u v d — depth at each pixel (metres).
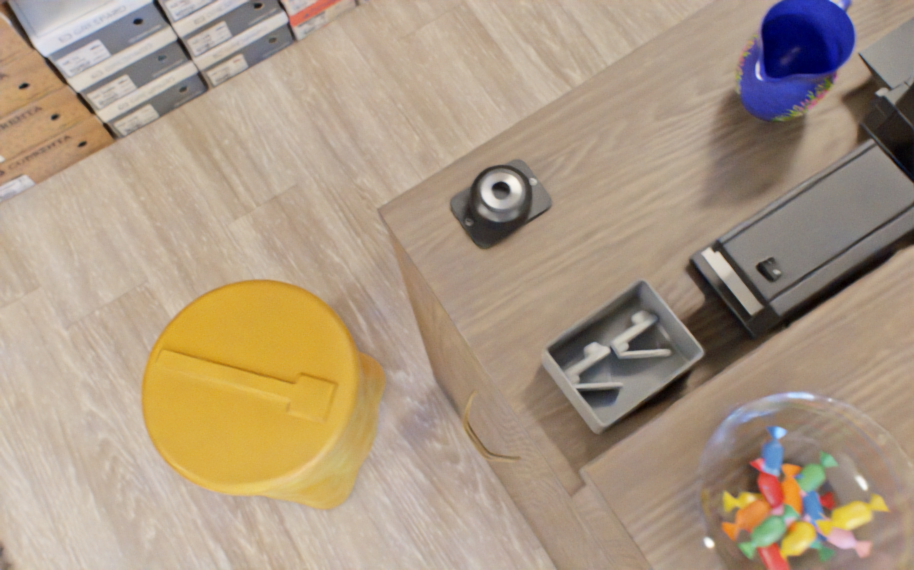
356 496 1.758
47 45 1.667
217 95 2.041
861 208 0.857
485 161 0.988
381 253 1.915
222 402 1.419
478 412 1.292
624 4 2.094
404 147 1.992
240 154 1.994
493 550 1.722
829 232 0.850
